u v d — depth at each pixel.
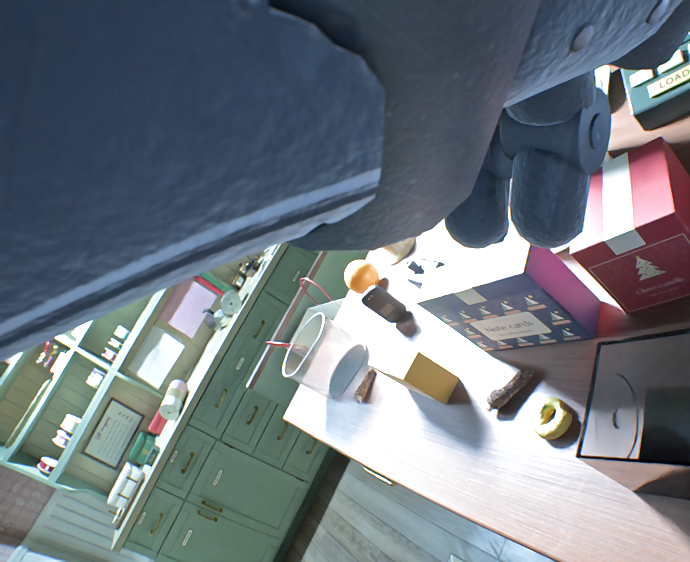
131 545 1.791
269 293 2.320
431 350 0.559
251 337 2.246
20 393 2.105
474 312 0.401
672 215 0.246
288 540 2.242
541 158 0.072
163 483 1.916
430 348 0.564
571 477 0.297
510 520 0.317
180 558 1.893
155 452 1.979
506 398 0.392
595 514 0.264
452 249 0.670
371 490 1.983
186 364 2.608
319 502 2.280
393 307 0.663
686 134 0.381
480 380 0.449
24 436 1.951
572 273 0.355
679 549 0.211
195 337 2.659
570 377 0.354
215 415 2.099
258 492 2.140
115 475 2.294
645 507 0.240
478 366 0.465
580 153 0.067
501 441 0.377
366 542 1.779
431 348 0.562
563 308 0.338
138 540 1.815
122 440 2.344
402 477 0.457
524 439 0.357
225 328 2.323
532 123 0.069
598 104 0.068
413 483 0.437
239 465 2.117
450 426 0.445
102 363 2.168
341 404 0.677
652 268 0.288
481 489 0.361
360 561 1.729
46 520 2.079
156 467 1.893
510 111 0.071
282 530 2.161
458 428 0.433
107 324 2.403
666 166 0.269
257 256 2.925
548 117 0.066
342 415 0.653
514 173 0.078
